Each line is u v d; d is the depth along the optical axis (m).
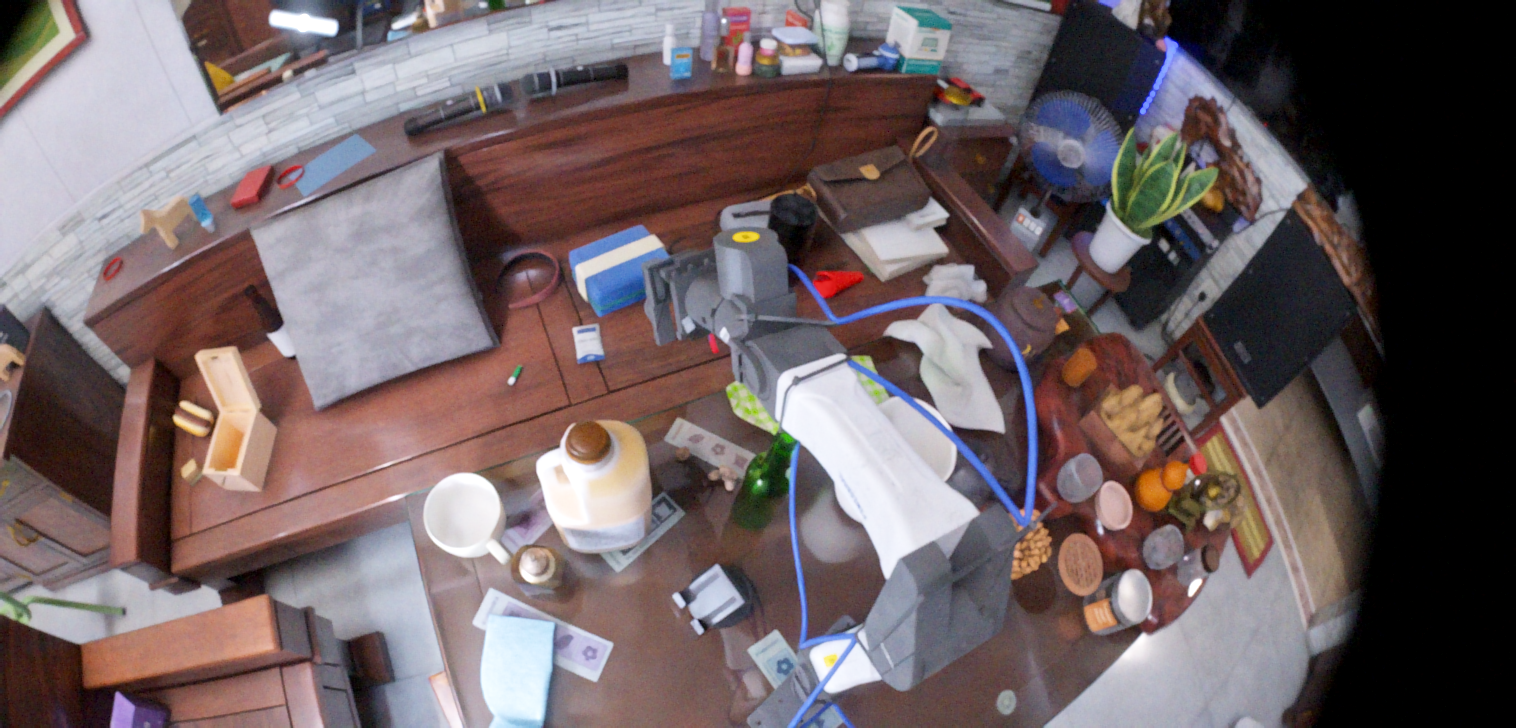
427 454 1.042
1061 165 1.219
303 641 0.843
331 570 1.306
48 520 0.937
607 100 1.056
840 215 1.189
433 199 0.964
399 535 1.359
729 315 0.532
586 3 1.014
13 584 1.066
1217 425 1.467
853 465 0.382
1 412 0.720
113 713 0.629
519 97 1.076
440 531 0.759
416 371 1.134
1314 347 0.778
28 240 0.733
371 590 1.285
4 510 0.794
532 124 1.021
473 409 1.088
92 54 0.546
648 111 1.090
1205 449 1.419
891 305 0.424
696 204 1.370
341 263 0.924
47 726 0.476
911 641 0.317
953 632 0.332
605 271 1.152
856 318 0.455
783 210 1.142
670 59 1.073
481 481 0.758
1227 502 0.582
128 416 0.951
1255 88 0.799
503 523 0.740
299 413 1.088
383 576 1.304
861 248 1.260
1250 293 1.005
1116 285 1.183
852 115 1.261
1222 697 0.976
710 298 0.558
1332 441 1.399
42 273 0.825
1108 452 0.744
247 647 0.732
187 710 0.758
